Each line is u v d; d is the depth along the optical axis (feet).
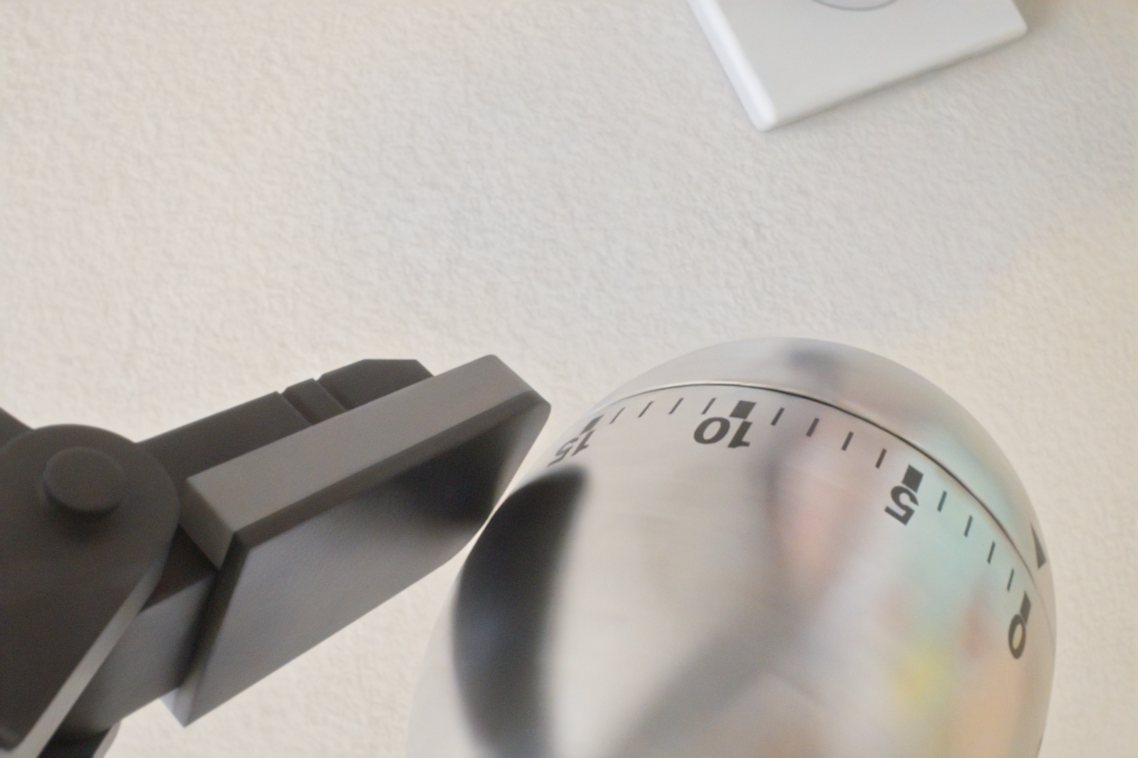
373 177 0.652
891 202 0.731
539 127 0.682
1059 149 0.777
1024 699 0.254
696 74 0.715
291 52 0.655
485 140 0.673
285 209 0.637
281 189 0.638
